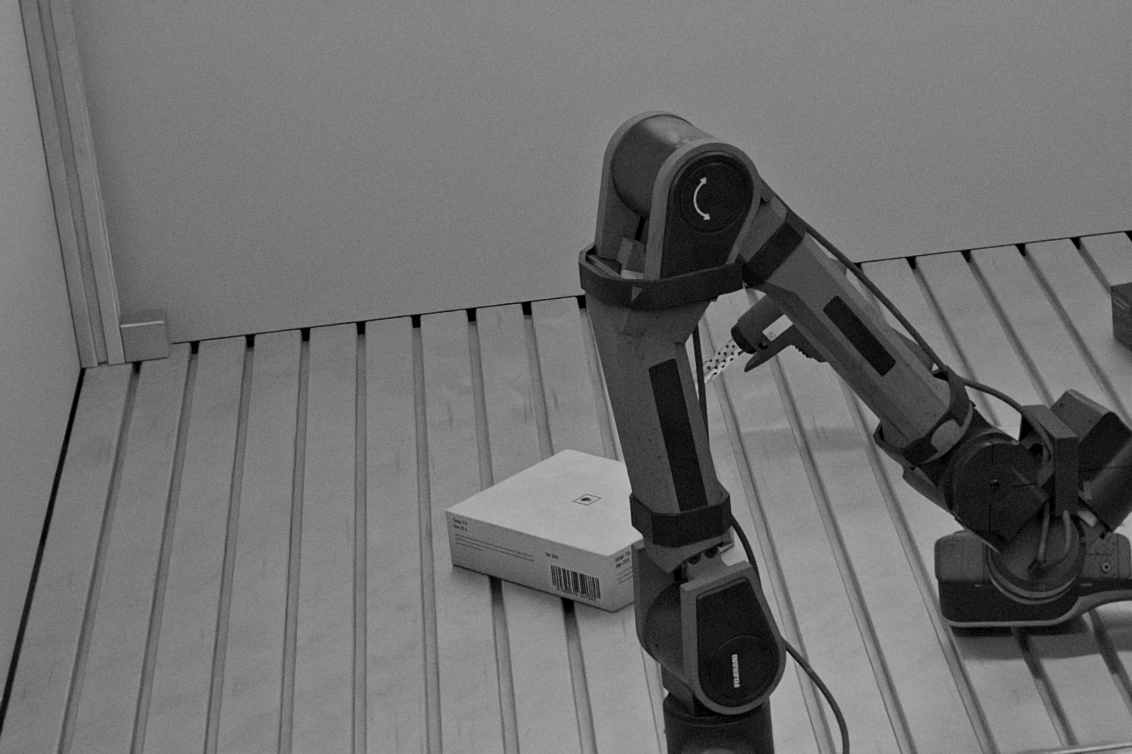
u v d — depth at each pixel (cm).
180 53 286.5
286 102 288.6
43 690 229.7
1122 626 221.4
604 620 230.9
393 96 289.0
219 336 295.8
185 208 291.4
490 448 263.8
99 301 289.8
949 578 207.2
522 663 225.7
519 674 224.2
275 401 279.1
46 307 274.7
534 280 295.8
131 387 289.6
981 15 289.7
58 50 281.7
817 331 186.2
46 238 279.7
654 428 183.3
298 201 291.8
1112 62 291.9
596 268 181.5
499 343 286.9
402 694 223.1
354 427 271.6
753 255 182.6
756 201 179.8
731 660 187.6
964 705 213.0
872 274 293.7
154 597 244.3
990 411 261.4
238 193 291.3
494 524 237.8
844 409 263.8
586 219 294.0
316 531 251.5
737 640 187.4
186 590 243.5
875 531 240.5
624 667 223.5
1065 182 295.5
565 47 288.4
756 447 258.1
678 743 191.8
